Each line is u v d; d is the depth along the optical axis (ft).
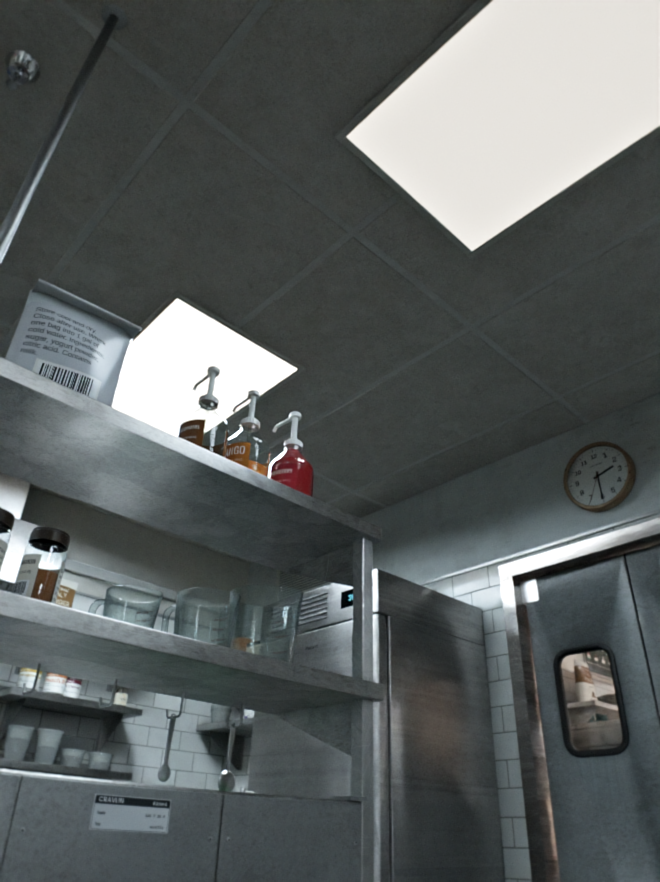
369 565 4.216
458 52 4.778
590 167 5.575
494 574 9.278
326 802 3.246
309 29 4.716
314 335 7.692
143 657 3.007
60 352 3.460
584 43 4.672
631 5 4.422
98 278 6.984
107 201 6.124
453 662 8.247
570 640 8.226
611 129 5.256
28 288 7.137
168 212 6.207
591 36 4.625
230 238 6.466
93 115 5.348
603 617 8.019
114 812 2.518
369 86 5.082
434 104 5.144
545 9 4.483
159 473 3.618
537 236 6.313
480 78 4.944
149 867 2.525
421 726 7.373
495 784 7.891
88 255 6.702
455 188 5.824
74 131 5.478
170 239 6.495
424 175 5.720
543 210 6.045
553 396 8.601
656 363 7.913
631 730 7.220
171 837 2.635
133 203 6.124
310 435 9.606
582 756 7.498
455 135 5.373
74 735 10.275
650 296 6.943
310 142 5.527
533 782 7.596
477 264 6.656
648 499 7.979
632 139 5.323
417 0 4.514
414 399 8.742
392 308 7.258
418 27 4.676
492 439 9.544
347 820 3.291
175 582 12.750
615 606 7.959
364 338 7.710
